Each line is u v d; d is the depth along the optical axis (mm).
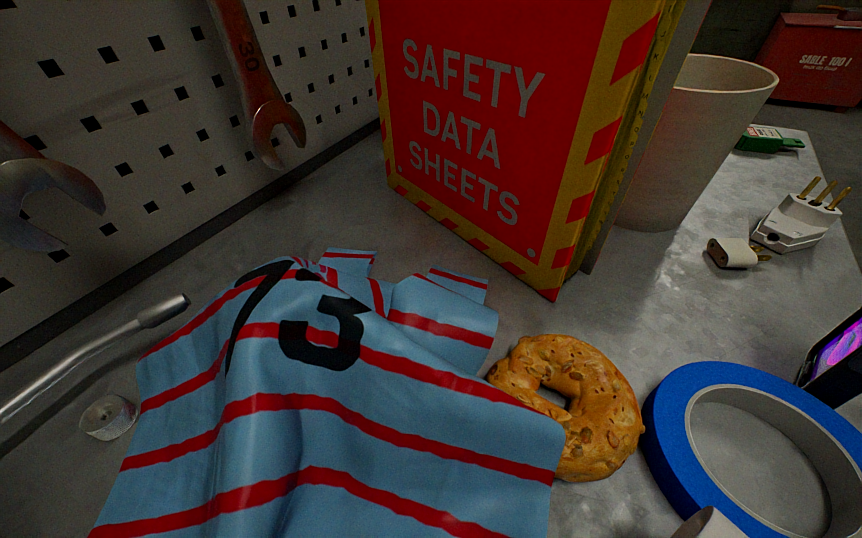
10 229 212
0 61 218
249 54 302
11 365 274
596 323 277
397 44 298
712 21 2782
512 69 220
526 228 276
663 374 244
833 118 2434
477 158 284
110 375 264
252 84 312
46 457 223
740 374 219
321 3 397
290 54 385
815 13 2498
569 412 215
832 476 190
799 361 246
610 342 264
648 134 222
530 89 216
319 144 466
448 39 250
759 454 205
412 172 376
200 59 312
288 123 355
